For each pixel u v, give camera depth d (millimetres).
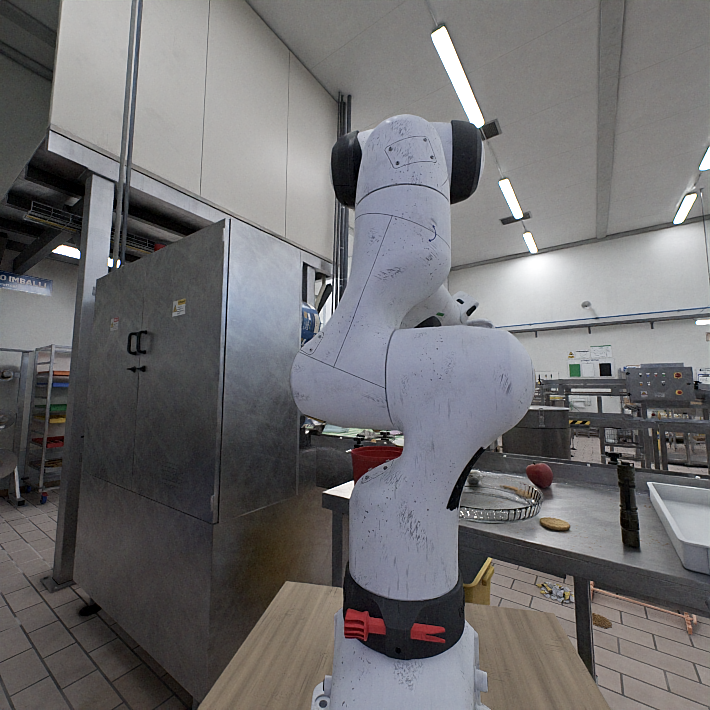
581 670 391
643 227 8065
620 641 1582
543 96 4451
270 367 1363
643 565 536
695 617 1677
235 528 1195
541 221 7791
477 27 3601
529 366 298
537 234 8451
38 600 1871
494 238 8685
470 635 325
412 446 306
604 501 838
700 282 7488
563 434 2321
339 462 1475
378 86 4311
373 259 342
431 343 313
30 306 3896
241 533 1214
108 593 1535
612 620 1725
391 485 308
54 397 4026
